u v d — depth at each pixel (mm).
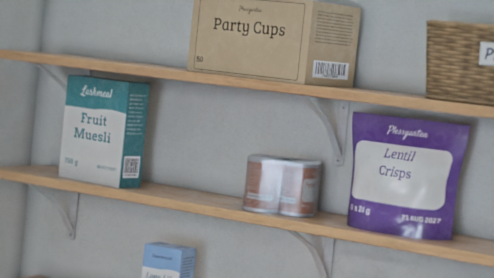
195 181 3297
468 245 2777
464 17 2947
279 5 2920
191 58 3047
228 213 2970
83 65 3172
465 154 2945
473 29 2691
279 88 2906
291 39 2902
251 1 2960
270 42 2932
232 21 2987
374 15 3056
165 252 3095
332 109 3109
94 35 3453
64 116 3264
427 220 2801
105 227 3434
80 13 3476
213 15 3015
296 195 2957
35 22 3511
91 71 3458
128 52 3399
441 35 2726
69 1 3494
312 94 2865
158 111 3353
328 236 2845
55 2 3517
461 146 2814
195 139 3298
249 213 2944
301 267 3148
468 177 2941
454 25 2708
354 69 3036
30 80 3521
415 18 3005
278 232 3180
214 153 3270
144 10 3375
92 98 3211
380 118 2896
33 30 3508
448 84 2729
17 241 3551
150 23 3366
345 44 2995
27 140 3538
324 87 2853
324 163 3119
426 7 2992
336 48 2968
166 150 3340
